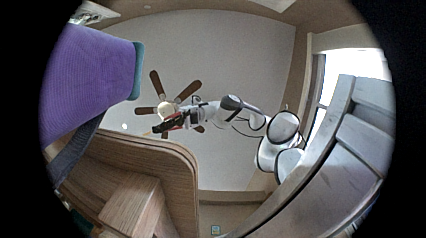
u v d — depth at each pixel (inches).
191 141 115.20
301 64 64.54
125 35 66.80
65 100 2.29
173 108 68.74
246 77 85.21
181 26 67.60
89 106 3.95
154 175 7.14
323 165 2.03
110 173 6.38
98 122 5.97
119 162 6.95
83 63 2.86
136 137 7.07
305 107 62.47
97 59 3.68
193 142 115.73
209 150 120.23
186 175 7.00
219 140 113.64
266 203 3.30
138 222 3.84
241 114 100.00
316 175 2.11
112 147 6.52
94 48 3.21
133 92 8.61
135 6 44.98
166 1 47.82
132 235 3.04
